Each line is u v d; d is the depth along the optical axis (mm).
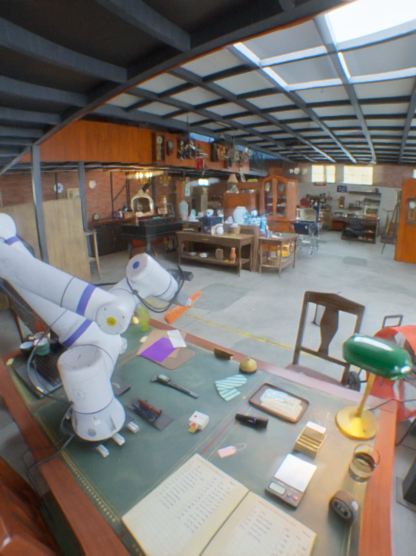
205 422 869
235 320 3355
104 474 653
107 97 1793
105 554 463
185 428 861
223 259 5474
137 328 1580
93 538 489
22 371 1065
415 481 1038
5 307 3506
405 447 1390
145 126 8075
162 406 964
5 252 633
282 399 981
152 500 574
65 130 4287
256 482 650
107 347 885
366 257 6714
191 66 2963
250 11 960
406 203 5889
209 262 6127
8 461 1289
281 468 672
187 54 1253
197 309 3688
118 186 7782
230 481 639
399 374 603
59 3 887
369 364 658
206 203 12941
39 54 1075
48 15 941
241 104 4294
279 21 945
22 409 858
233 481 639
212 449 773
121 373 1153
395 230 6721
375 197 10566
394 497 1115
